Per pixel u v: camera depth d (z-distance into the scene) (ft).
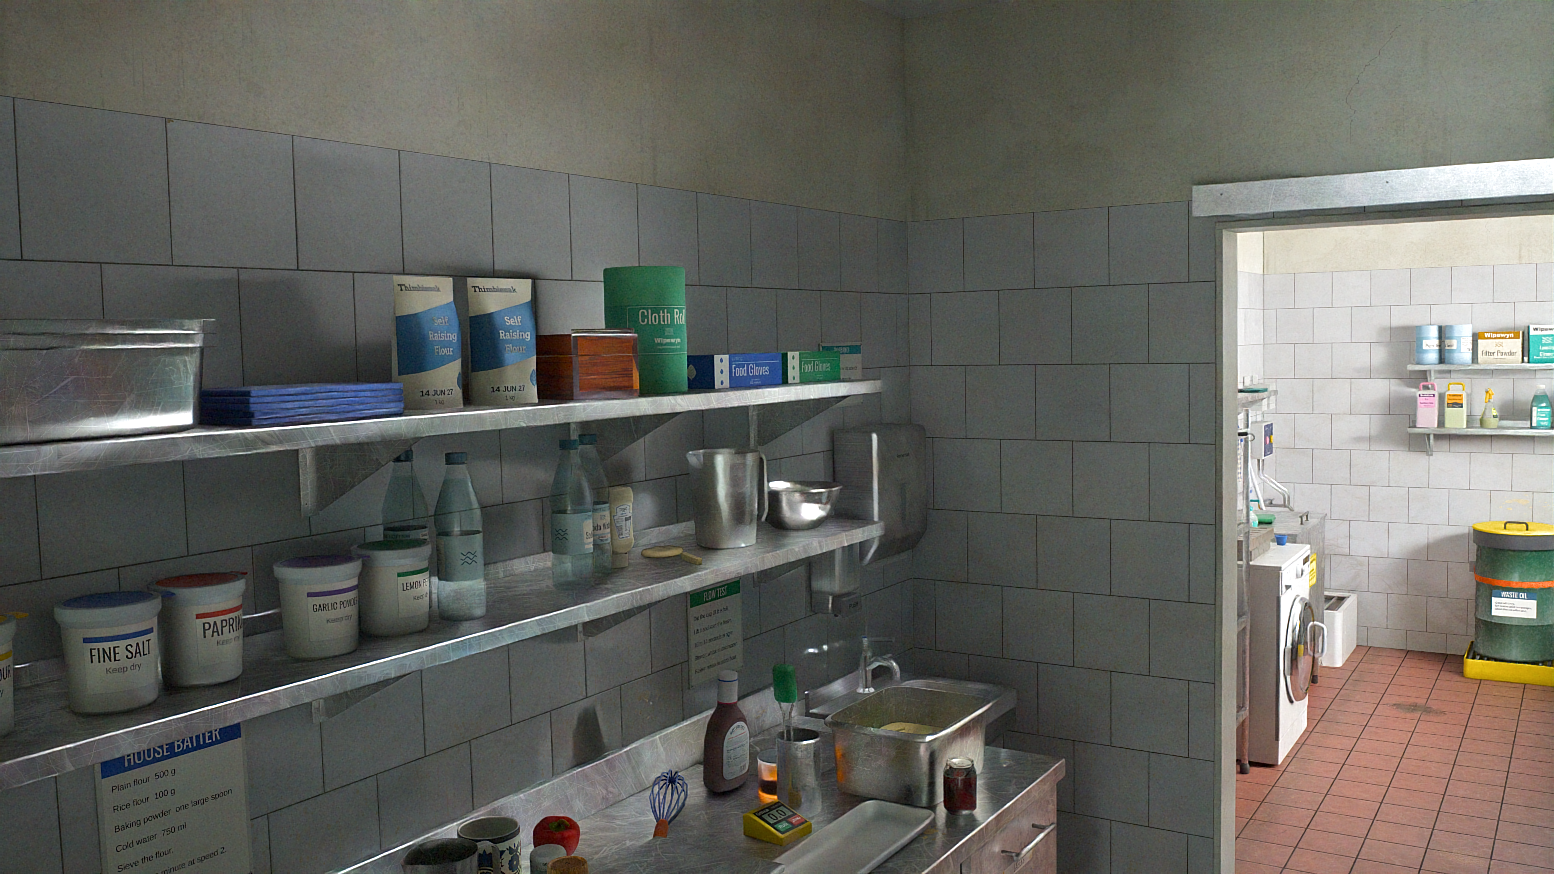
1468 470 22.605
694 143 9.040
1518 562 20.915
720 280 9.320
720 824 7.912
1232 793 10.898
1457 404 22.124
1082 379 10.977
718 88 9.271
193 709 4.815
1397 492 23.270
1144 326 10.653
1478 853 14.195
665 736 8.746
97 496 5.460
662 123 8.730
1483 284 22.268
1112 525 10.924
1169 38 10.379
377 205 6.700
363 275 6.633
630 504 7.792
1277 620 17.079
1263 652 17.207
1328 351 23.750
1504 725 18.747
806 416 9.421
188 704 4.885
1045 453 11.207
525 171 7.617
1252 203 9.937
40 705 4.900
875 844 7.522
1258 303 23.953
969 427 11.584
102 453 4.483
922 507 11.195
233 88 5.982
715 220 9.254
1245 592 16.873
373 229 6.682
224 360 5.964
